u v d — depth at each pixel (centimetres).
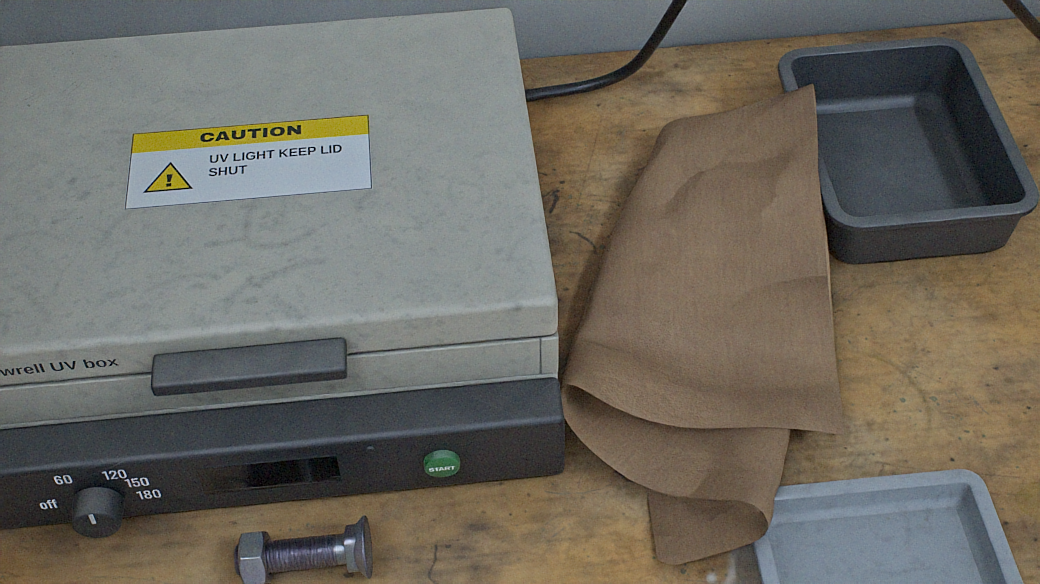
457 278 60.3
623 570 62.3
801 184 72.2
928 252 73.1
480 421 61.5
